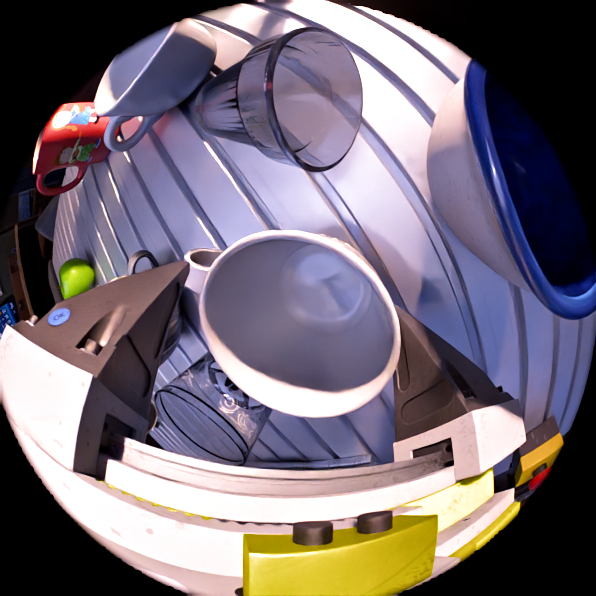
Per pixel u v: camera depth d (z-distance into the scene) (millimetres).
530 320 109
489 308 124
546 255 51
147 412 58
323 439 235
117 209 214
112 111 81
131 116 106
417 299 144
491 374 138
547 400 122
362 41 72
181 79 91
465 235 60
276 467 283
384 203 128
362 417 202
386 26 56
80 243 289
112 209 218
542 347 108
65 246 335
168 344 188
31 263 1196
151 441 1775
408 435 68
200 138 148
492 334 129
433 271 133
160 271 74
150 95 88
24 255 1101
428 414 63
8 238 748
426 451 58
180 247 198
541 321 104
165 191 180
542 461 82
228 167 159
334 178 133
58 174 1336
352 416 205
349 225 153
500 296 117
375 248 142
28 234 1024
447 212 66
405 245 134
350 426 221
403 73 79
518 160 56
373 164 120
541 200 53
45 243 1040
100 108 83
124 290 58
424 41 52
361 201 133
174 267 80
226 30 91
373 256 156
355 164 124
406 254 136
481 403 51
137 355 52
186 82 98
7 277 985
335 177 132
